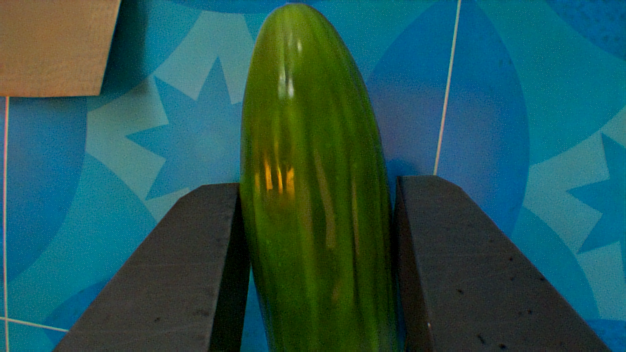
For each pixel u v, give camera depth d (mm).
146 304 86
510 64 129
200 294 87
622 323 139
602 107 130
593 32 127
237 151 137
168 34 133
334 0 129
